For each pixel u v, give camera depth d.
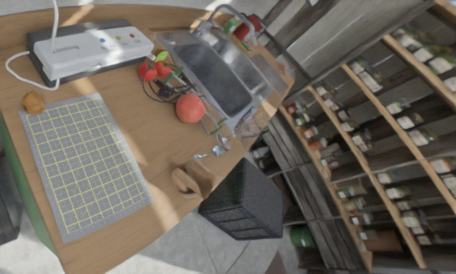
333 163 0.607
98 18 0.561
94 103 0.466
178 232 1.079
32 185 0.371
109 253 0.308
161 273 0.950
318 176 0.660
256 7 0.798
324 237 0.595
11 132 0.424
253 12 0.858
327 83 0.562
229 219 0.926
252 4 0.753
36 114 0.421
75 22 0.549
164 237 1.070
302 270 0.710
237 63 0.766
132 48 0.465
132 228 0.330
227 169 0.387
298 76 0.862
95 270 0.294
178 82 0.531
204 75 0.757
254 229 0.775
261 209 0.731
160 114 0.464
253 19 0.668
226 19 0.788
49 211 0.348
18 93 0.475
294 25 0.760
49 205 0.353
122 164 0.392
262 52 0.803
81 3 0.521
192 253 0.993
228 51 0.797
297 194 0.838
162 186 0.371
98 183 0.372
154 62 0.568
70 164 0.390
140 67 0.500
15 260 1.021
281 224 0.660
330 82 0.600
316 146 0.685
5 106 0.456
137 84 0.511
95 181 0.374
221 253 0.960
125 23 0.530
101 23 0.516
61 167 0.387
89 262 0.301
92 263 0.300
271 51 1.056
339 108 0.555
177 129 0.443
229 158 0.404
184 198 0.355
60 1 0.495
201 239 1.036
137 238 0.320
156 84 0.513
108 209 0.347
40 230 0.649
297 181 0.844
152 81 0.522
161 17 0.638
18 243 1.072
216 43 0.748
